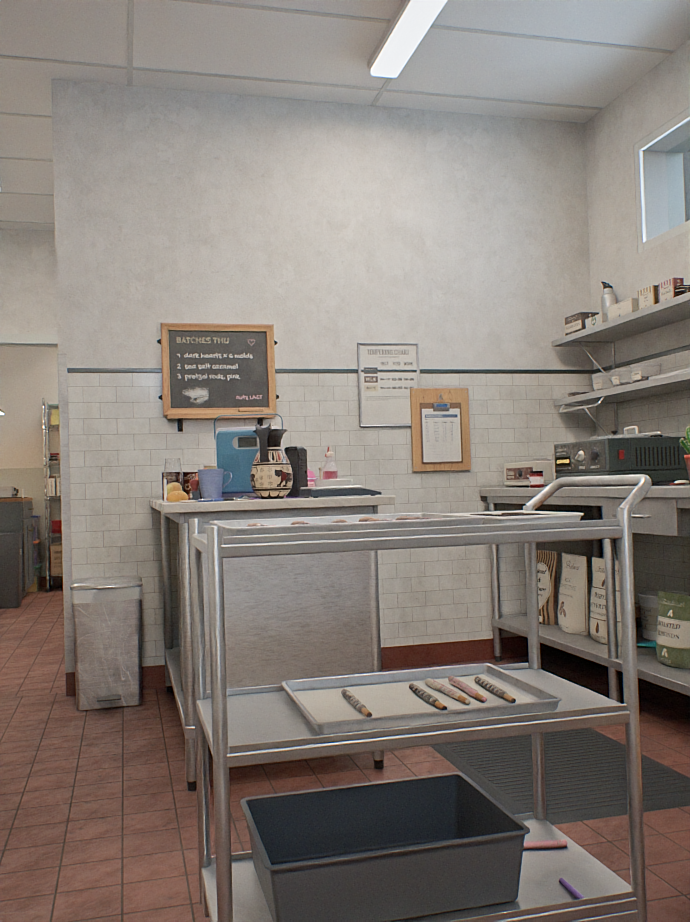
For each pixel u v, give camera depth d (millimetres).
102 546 4055
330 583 2820
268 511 2764
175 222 4184
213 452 4197
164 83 4140
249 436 3038
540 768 1891
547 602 4233
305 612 2796
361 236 4416
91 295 4077
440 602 4463
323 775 2791
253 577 2758
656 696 3658
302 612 2794
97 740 3267
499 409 4577
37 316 6344
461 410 4504
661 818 2354
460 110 4545
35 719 3602
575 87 4320
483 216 4587
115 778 2826
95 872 2129
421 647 4430
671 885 1968
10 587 7229
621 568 1544
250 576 2756
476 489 4531
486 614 4524
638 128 4265
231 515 2734
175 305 4172
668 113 4031
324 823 1743
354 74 4110
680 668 3192
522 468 4310
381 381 4415
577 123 4743
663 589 4160
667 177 4302
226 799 1352
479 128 4596
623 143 4394
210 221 4226
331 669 2812
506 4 3547
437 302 4508
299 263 4331
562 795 2535
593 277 4703
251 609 2753
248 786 2710
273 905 1430
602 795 2525
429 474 4469
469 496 4520
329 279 4367
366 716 1520
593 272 4702
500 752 2951
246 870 1686
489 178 4602
